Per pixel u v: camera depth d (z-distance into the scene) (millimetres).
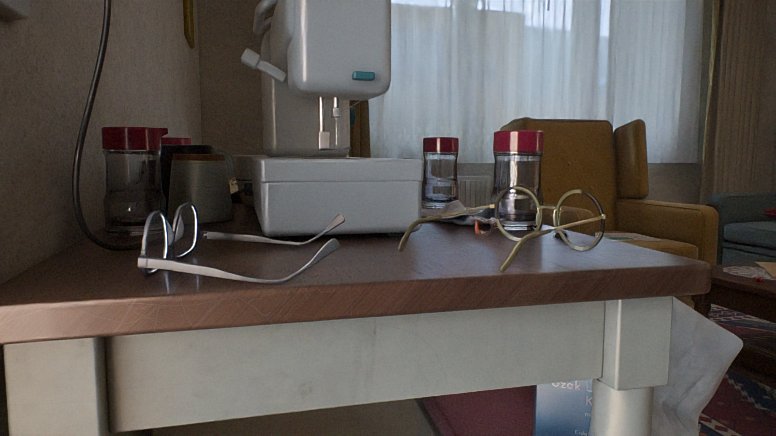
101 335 365
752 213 3533
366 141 3106
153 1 1377
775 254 3144
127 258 500
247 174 961
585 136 3221
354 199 600
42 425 377
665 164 3942
